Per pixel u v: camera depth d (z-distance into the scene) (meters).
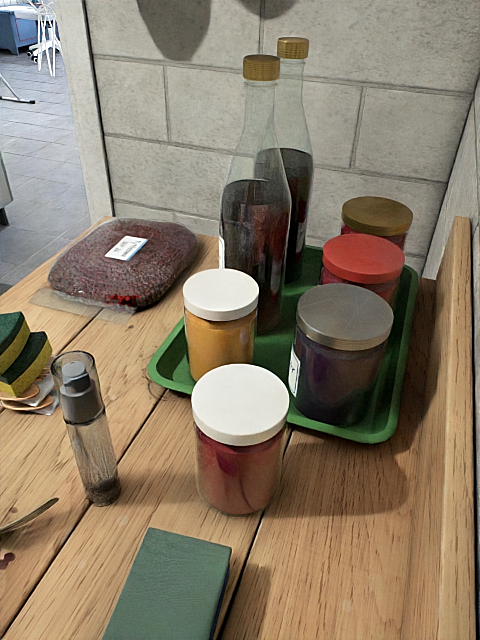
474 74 1.053
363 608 0.365
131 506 0.425
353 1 1.051
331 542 0.404
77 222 2.729
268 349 0.585
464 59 1.044
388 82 1.115
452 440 0.363
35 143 3.699
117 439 0.481
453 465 0.345
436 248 1.091
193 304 0.467
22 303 0.649
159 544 0.364
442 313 0.548
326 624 0.356
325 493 0.440
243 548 0.399
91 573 0.380
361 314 0.448
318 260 0.737
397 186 1.239
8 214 2.783
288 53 0.527
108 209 1.565
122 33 1.251
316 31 1.106
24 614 0.357
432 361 0.537
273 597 0.370
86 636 0.346
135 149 1.427
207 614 0.328
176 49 1.229
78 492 0.435
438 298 0.621
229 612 0.362
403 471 0.460
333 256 0.528
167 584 0.342
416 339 0.611
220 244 0.551
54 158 3.470
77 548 0.395
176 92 1.291
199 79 1.252
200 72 1.242
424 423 0.487
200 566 0.352
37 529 0.407
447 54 1.049
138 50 1.262
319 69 1.147
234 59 1.197
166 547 0.363
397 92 1.121
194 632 0.319
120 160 1.464
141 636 0.317
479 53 1.029
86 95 1.366
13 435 0.481
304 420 0.476
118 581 0.376
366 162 1.231
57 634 0.347
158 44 1.237
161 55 1.250
